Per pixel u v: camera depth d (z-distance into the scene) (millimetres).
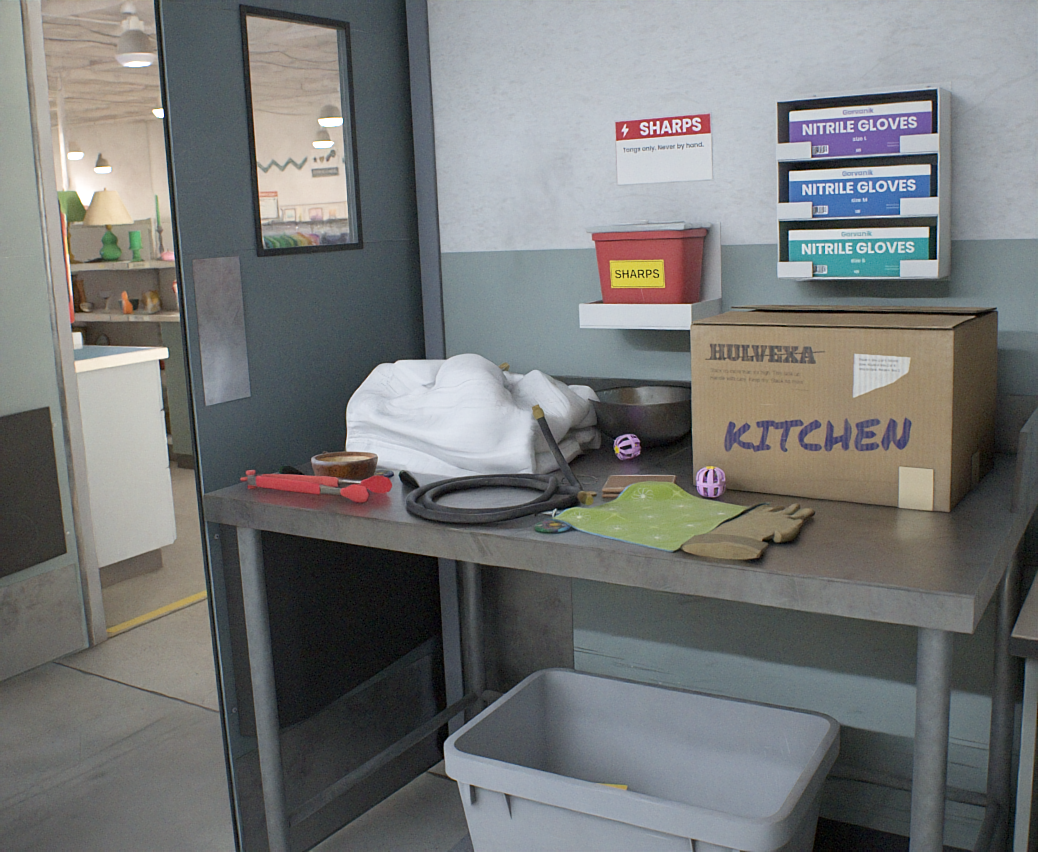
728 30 1999
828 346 1575
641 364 2206
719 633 2211
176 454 6367
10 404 3197
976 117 1800
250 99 2027
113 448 4108
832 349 1573
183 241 1924
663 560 1390
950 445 1497
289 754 2210
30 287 3238
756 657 2176
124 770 2687
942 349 1482
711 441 1707
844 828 2131
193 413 1972
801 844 1761
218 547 2030
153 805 2513
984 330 1629
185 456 6178
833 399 1583
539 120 2237
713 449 1708
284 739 2196
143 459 4231
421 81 2359
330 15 2192
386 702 2458
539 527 1527
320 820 2296
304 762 2247
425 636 2544
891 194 1802
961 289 1858
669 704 2021
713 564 1353
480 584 2441
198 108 1933
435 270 2421
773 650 2154
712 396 1694
